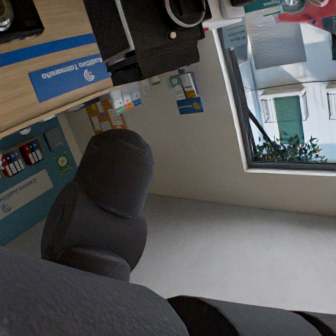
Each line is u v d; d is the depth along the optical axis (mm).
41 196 4001
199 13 202
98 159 81
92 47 1981
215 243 2424
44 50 1692
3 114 1521
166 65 219
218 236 2502
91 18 239
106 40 232
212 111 2546
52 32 1729
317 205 2267
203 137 2757
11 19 226
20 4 240
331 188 2114
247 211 2717
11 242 3581
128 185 80
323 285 1632
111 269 70
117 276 71
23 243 3459
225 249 2308
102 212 77
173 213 3122
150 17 200
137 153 84
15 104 1574
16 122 1584
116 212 78
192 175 3104
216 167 2828
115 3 189
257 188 2615
